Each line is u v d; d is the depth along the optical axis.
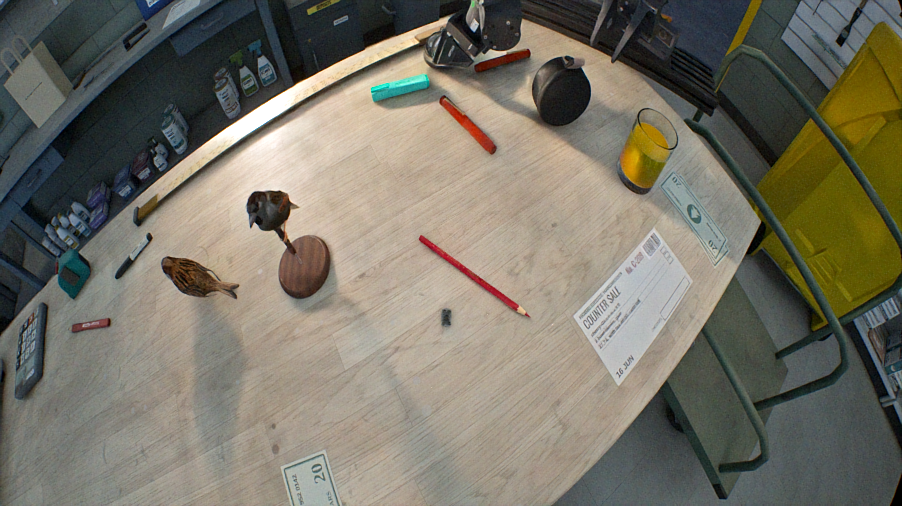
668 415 1.088
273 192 0.332
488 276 0.423
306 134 0.551
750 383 0.881
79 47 0.968
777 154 1.631
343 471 0.322
